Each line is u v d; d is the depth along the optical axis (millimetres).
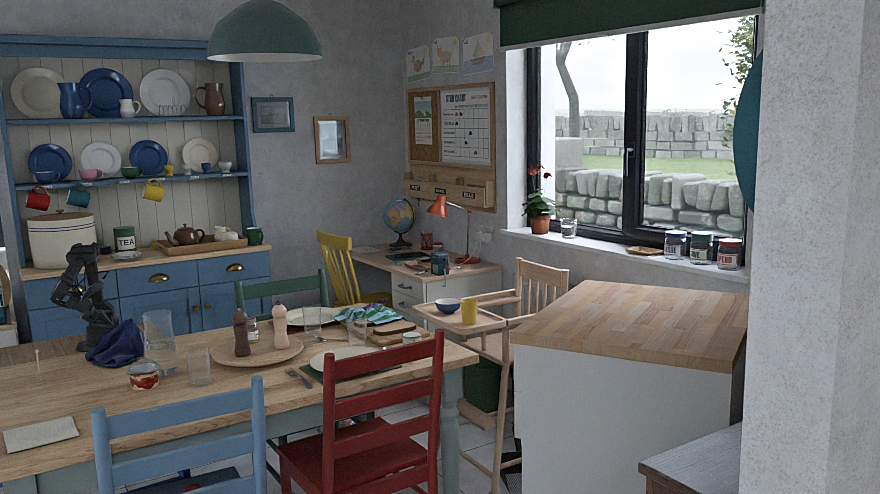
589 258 3506
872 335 913
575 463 2193
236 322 2429
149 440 1952
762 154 920
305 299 4664
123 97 3861
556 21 3471
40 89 3661
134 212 3996
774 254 923
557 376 2171
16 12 3596
